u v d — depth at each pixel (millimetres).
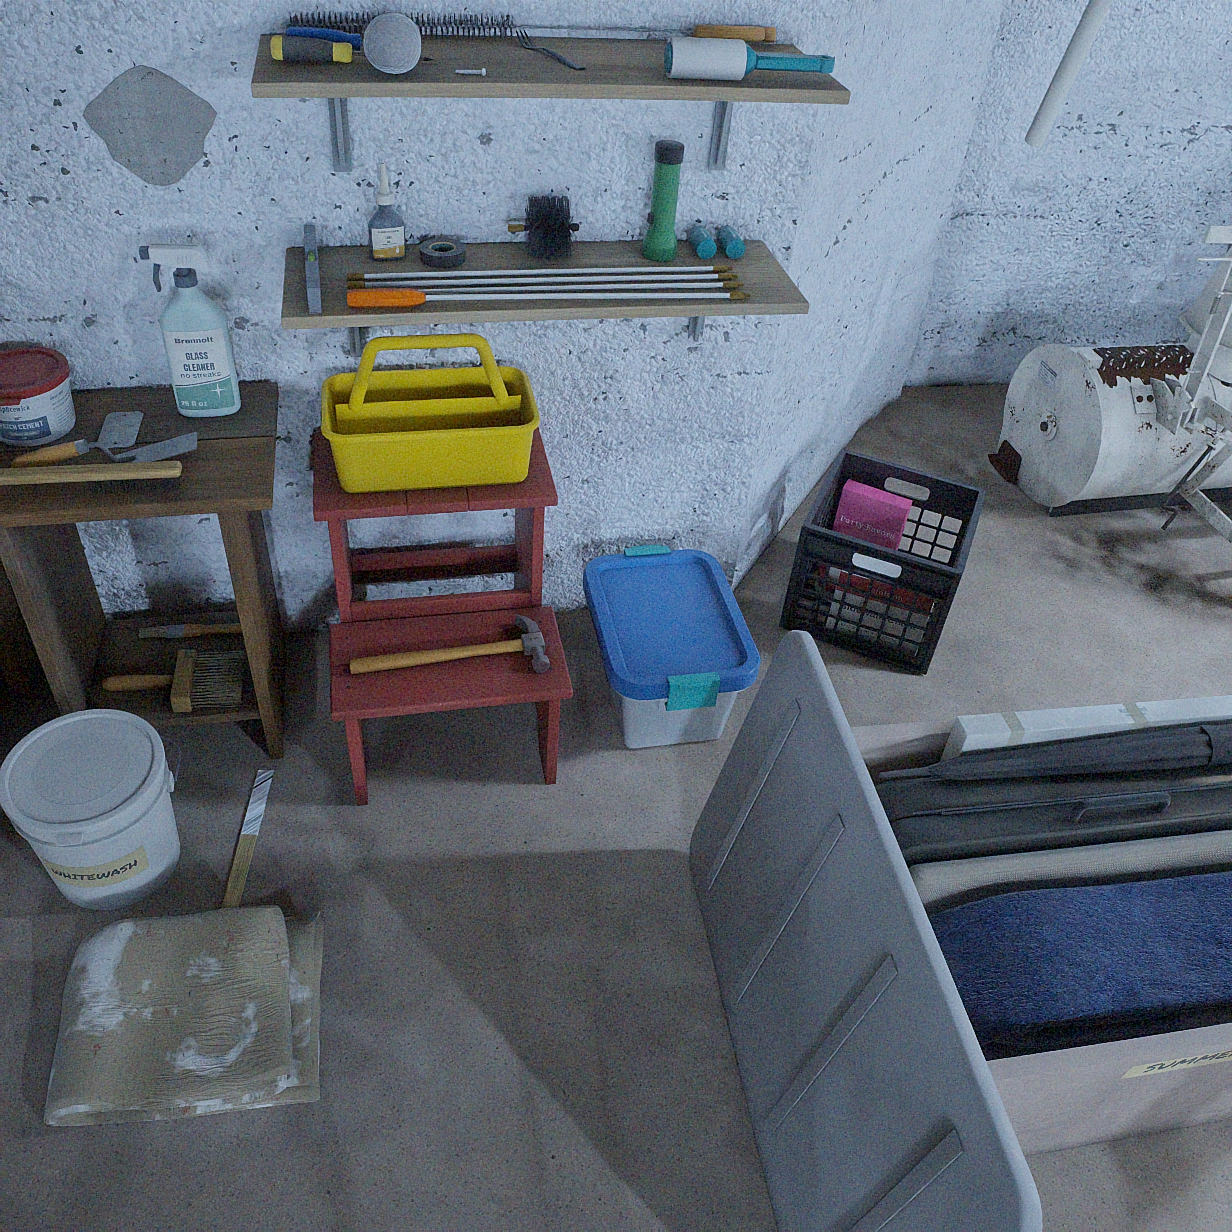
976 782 1527
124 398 1753
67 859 1600
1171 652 2395
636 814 1946
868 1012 1254
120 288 1688
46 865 1641
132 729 1696
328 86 1326
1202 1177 1515
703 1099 1561
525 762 2018
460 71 1384
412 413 1779
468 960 1702
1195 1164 1530
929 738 1590
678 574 2138
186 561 2059
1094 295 3135
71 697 1791
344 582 1846
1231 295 2316
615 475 2132
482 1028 1618
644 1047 1615
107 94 1492
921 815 1478
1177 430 2494
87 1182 1401
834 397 2624
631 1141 1508
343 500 1753
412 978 1671
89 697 1896
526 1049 1599
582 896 1808
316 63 1384
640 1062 1597
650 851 1888
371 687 1788
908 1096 1157
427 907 1769
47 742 1662
